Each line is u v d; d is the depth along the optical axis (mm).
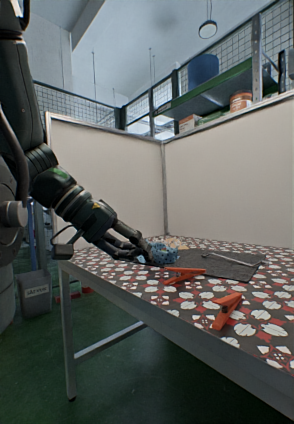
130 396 1070
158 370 1231
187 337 384
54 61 3573
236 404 1005
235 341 322
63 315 1019
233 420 932
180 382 1142
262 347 306
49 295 1977
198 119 1456
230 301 397
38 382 1180
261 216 1013
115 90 5645
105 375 1210
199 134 1251
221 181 1162
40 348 1470
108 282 609
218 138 1157
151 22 3597
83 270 751
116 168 1246
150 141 1416
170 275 635
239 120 1061
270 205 978
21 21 211
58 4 3216
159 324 459
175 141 1400
